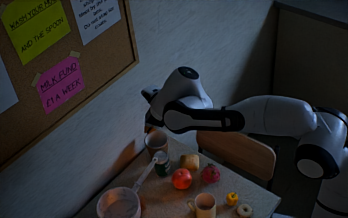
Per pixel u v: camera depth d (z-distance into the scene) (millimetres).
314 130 1193
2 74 1285
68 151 1664
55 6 1337
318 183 2711
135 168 1971
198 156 1988
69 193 1768
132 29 1643
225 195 1831
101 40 1548
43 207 1679
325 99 2754
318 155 1137
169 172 1912
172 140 2069
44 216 1704
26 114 1416
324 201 1306
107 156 1869
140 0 1646
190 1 1896
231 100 2612
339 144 1178
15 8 1234
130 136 1943
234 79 2533
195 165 1915
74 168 1731
